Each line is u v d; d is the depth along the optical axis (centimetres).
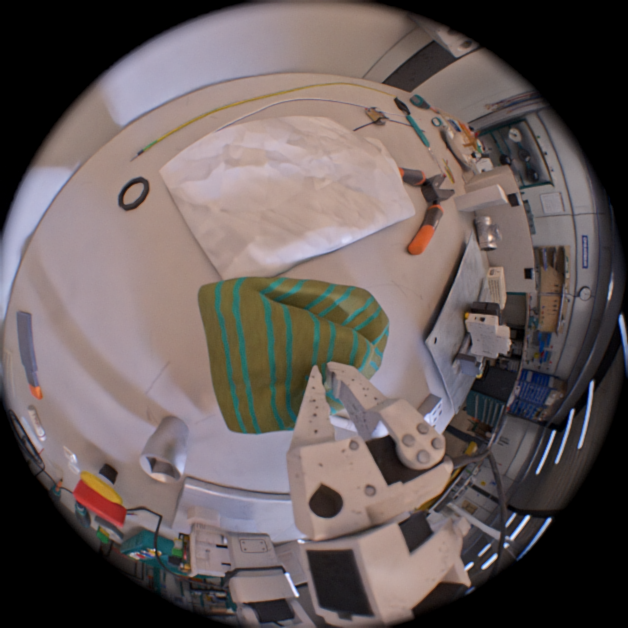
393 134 15.9
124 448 7.7
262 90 9.0
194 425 10.7
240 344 10.3
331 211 11.7
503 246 24.6
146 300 9.0
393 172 12.3
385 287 16.2
